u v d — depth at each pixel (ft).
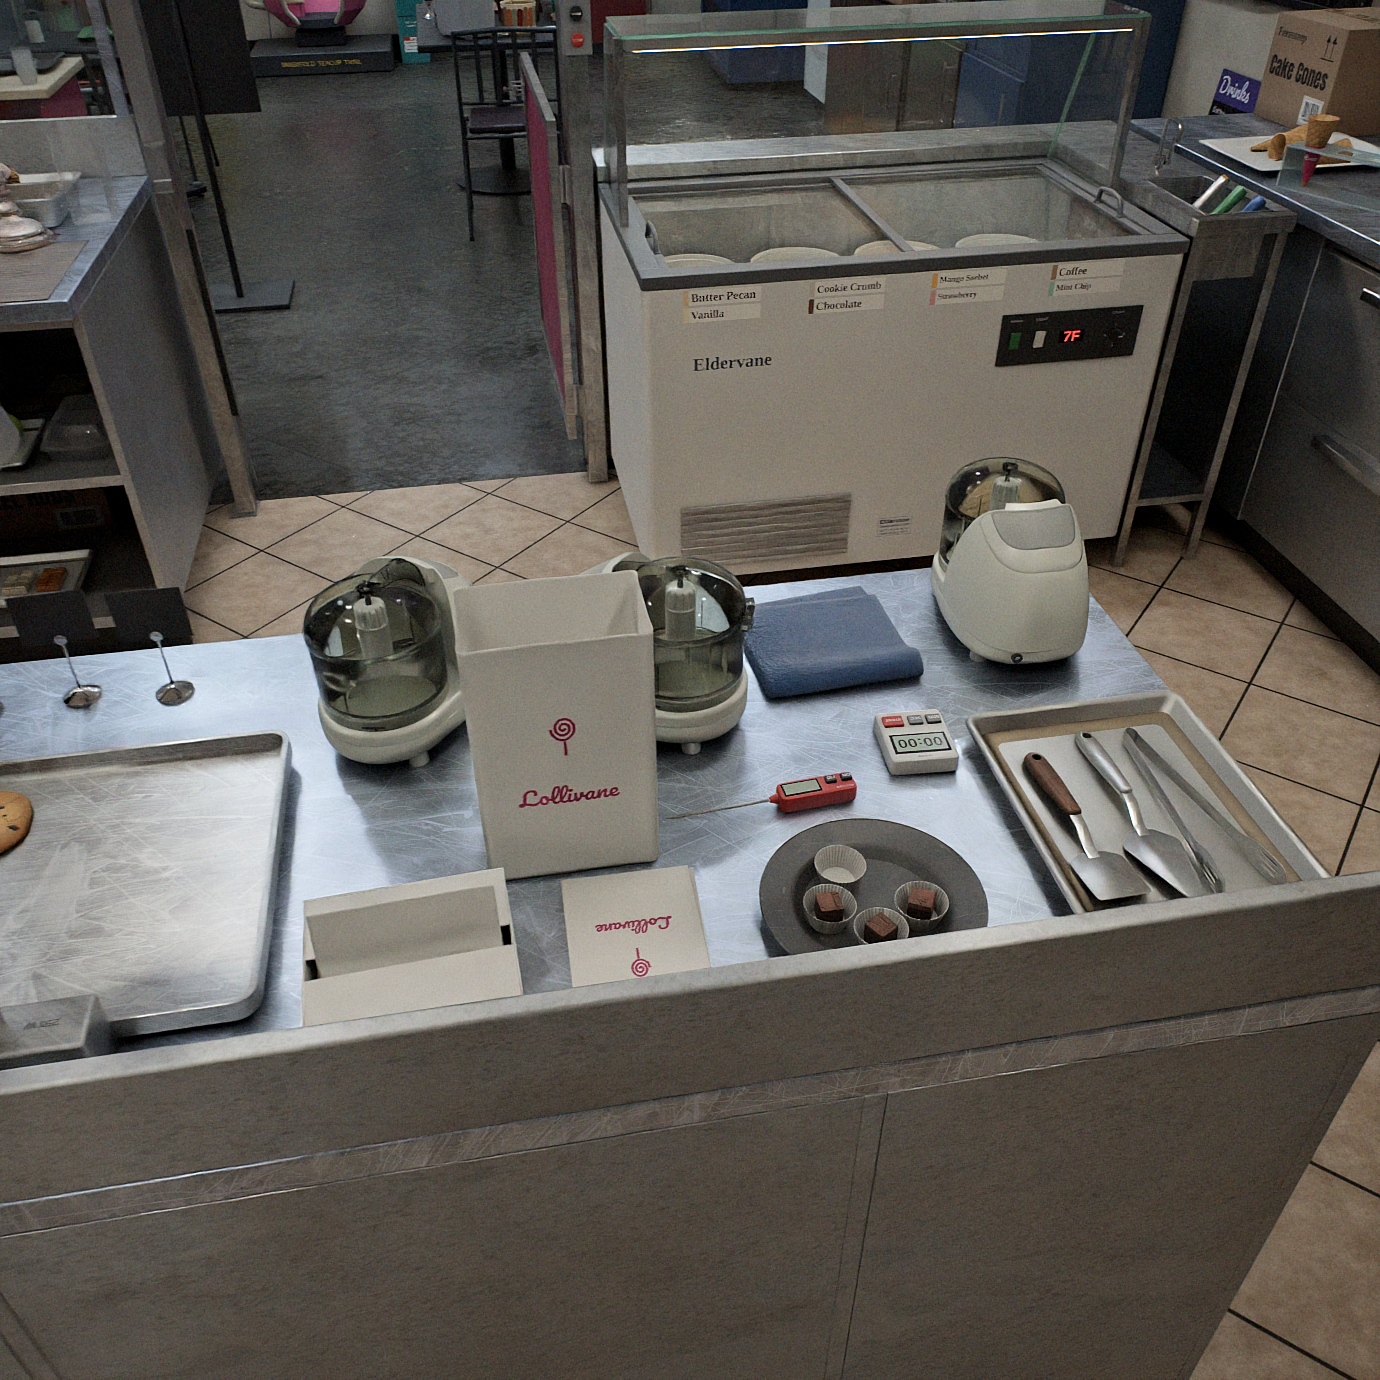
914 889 3.449
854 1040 3.016
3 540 10.124
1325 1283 5.587
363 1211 3.093
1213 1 13.554
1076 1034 3.176
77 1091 2.629
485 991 3.035
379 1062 2.747
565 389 11.466
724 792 3.929
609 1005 2.768
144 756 3.993
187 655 4.570
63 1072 2.628
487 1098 2.898
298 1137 2.862
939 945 2.885
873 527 9.841
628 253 8.771
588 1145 3.090
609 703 3.280
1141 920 2.941
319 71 27.964
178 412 10.132
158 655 4.572
